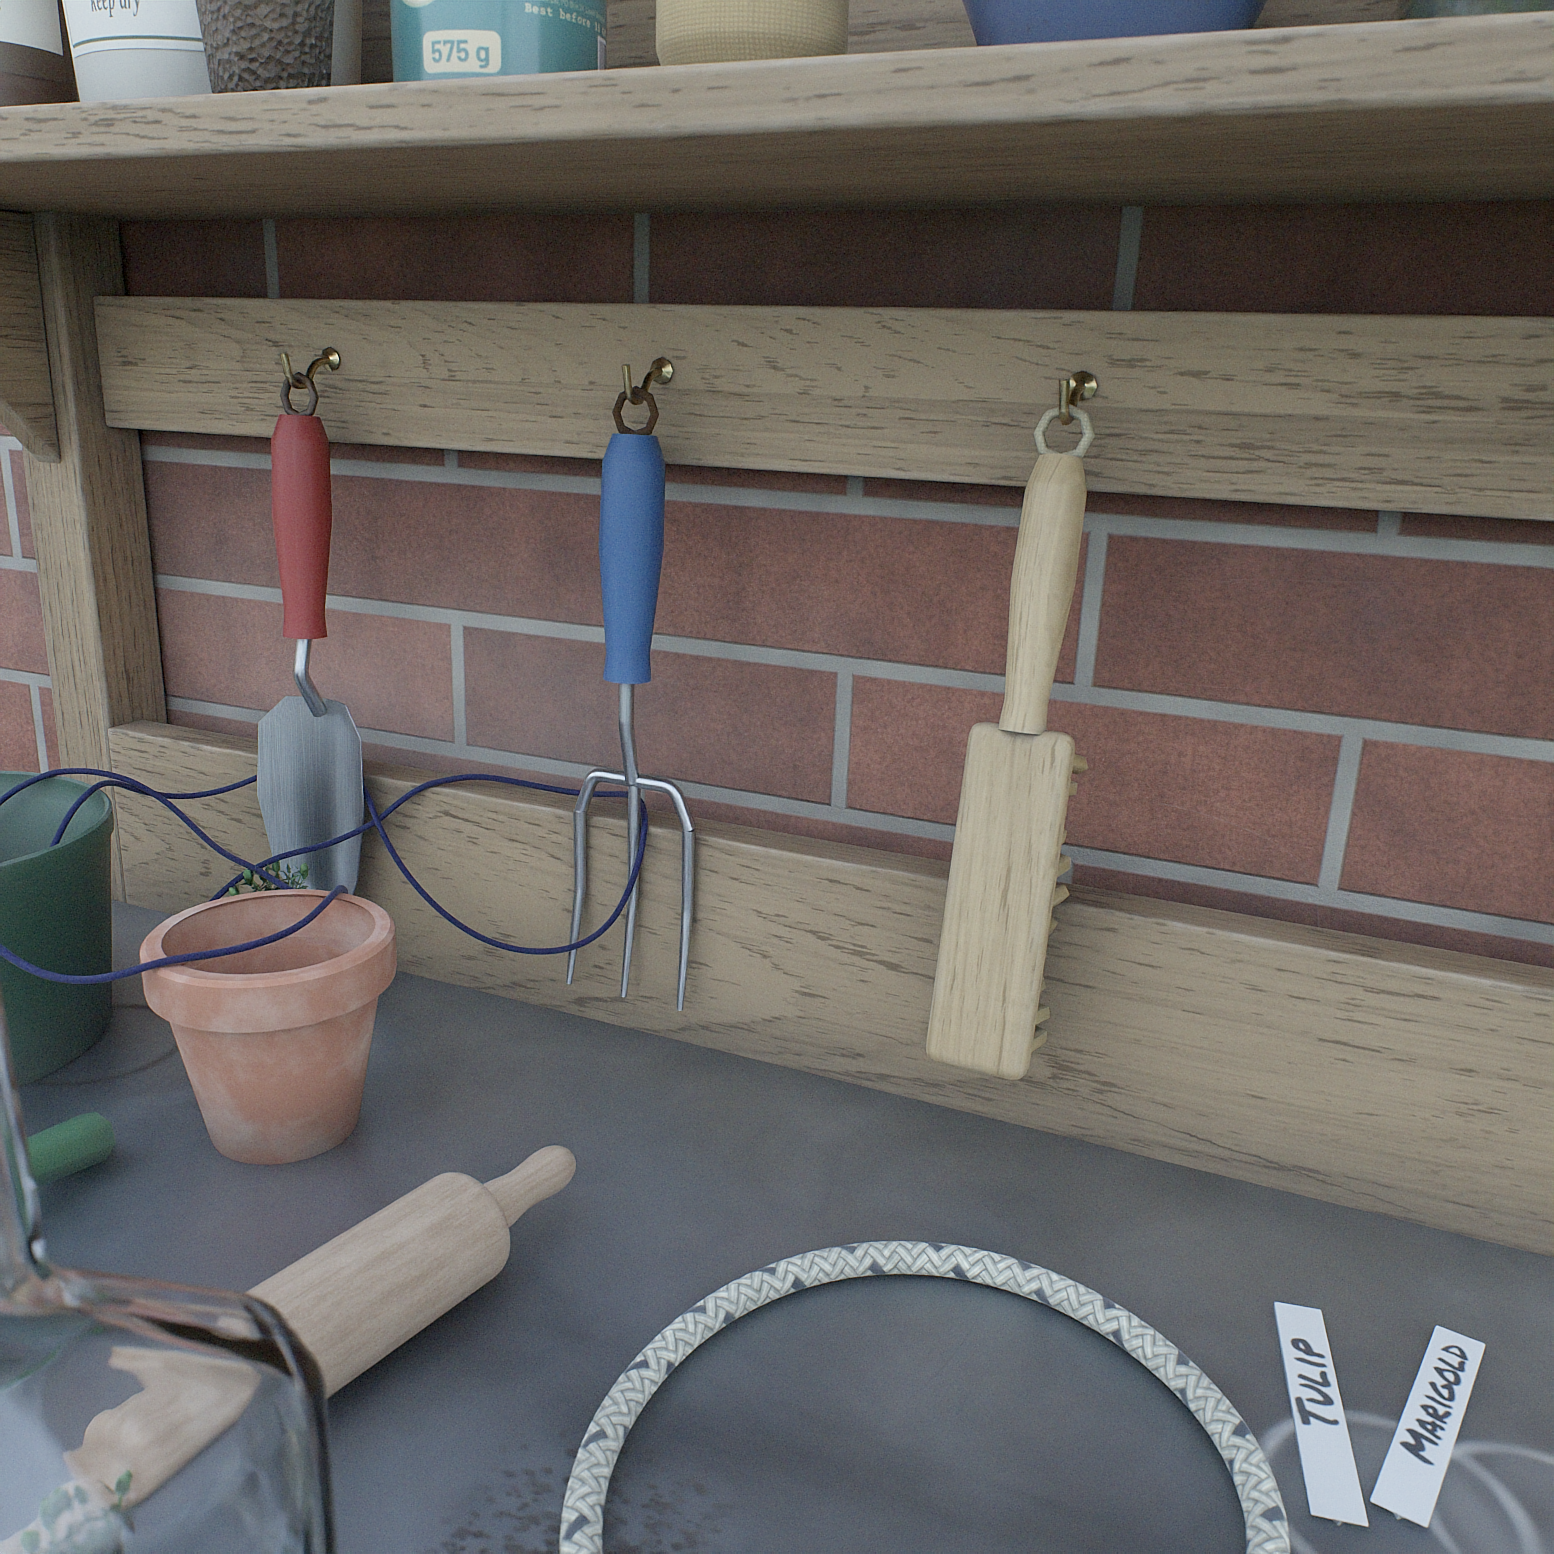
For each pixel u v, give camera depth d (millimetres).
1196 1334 479
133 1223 519
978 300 575
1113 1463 420
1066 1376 457
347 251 698
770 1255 514
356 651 762
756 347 590
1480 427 487
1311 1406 443
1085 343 535
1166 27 392
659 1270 503
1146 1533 395
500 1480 406
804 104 393
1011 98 370
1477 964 527
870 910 614
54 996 614
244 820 762
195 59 515
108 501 768
